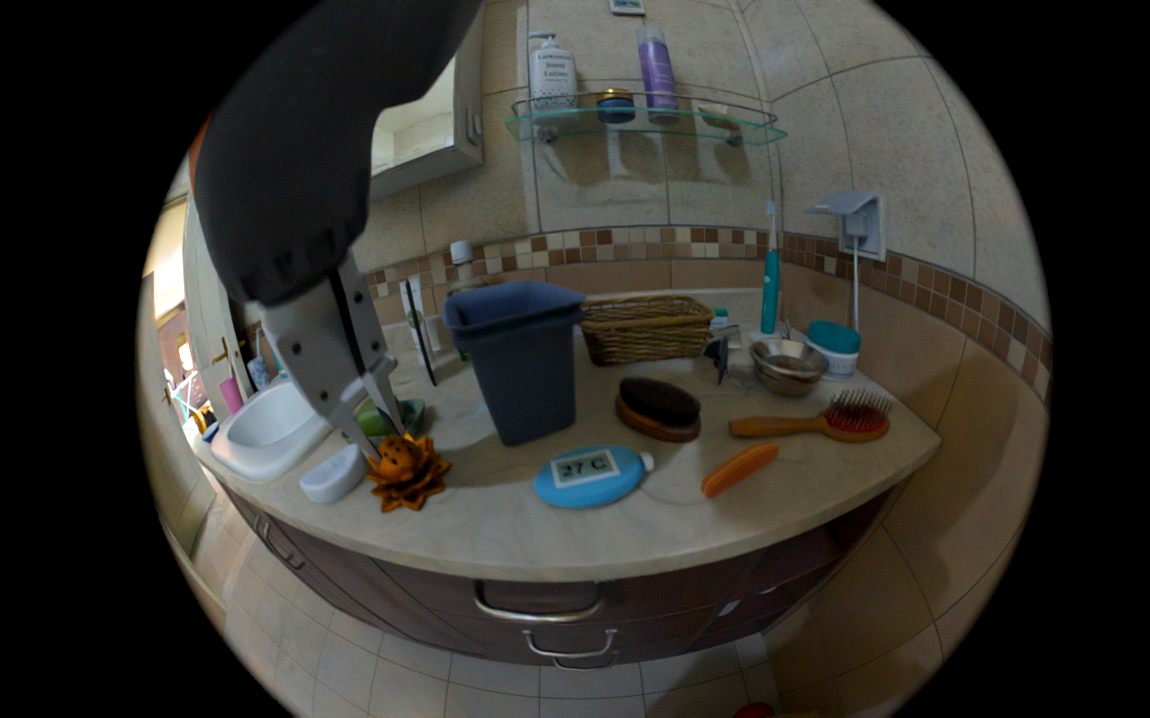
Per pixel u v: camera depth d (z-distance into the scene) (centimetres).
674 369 43.7
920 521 19.1
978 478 9.5
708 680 47.2
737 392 36.3
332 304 10.6
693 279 59.3
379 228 50.2
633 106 36.5
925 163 12.4
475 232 53.2
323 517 18.9
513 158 47.4
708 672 49.9
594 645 37.7
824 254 42.7
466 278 57.2
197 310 33.3
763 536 18.3
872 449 21.9
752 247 56.3
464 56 27.5
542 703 44.6
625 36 34.6
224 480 18.0
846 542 32.2
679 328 43.2
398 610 34.0
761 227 54.4
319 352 11.7
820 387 34.6
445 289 57.7
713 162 48.5
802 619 41.0
